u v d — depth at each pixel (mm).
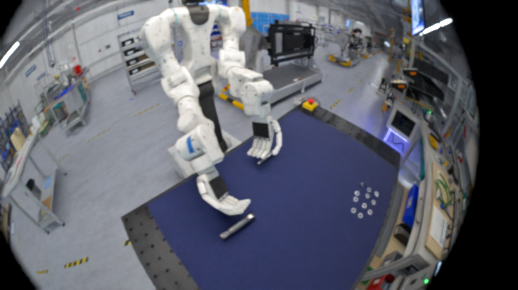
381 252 555
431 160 358
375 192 470
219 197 442
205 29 696
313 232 425
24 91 2766
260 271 354
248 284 324
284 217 486
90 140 2219
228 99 2416
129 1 5000
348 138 737
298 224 458
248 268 366
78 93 2758
